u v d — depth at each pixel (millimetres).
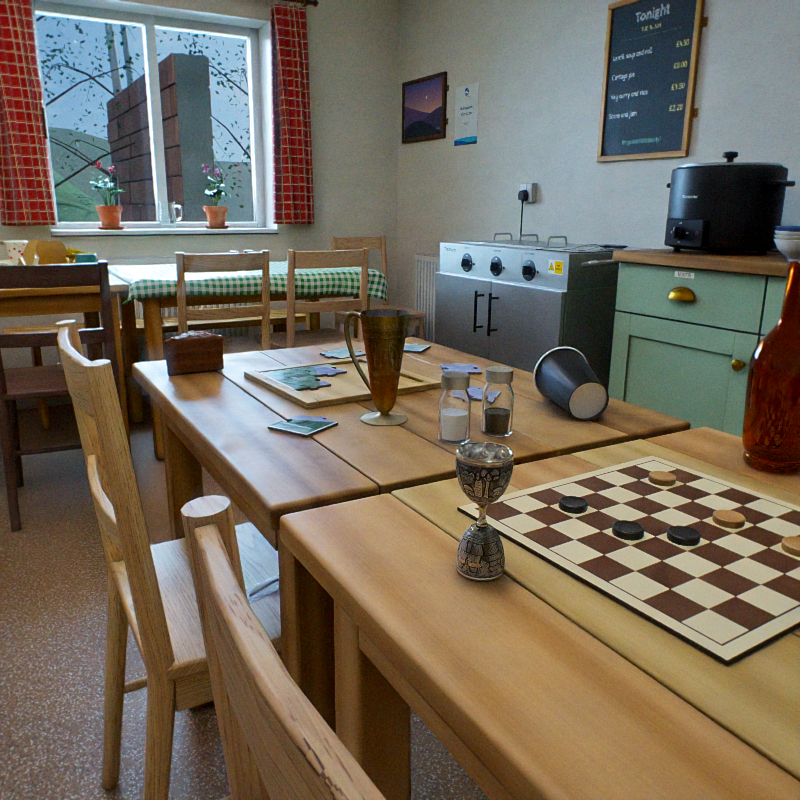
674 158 2711
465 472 571
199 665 962
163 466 2935
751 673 478
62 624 1831
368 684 695
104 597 1958
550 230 3345
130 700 1553
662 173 2766
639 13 2756
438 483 800
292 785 276
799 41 2260
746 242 2126
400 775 744
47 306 2661
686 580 588
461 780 1345
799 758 404
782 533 674
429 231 4243
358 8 4128
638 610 544
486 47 3590
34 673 1640
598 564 613
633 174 2888
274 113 3976
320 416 1034
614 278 2617
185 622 1045
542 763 399
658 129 2744
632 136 2854
